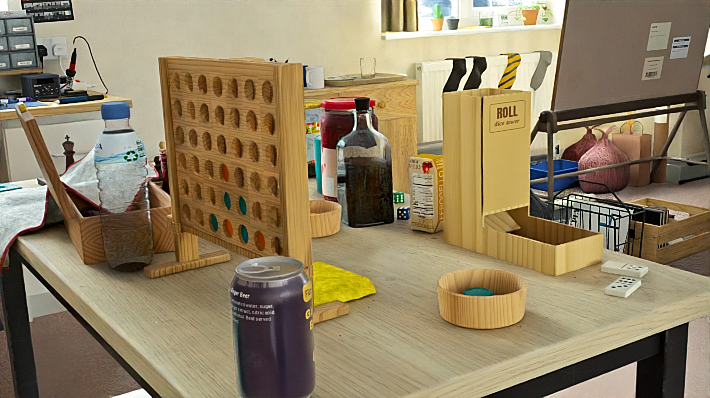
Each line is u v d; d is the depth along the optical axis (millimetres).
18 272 1614
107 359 2654
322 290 907
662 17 4021
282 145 803
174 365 770
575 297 906
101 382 2489
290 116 802
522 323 839
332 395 700
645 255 3376
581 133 5281
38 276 1342
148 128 3741
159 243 1121
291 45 4057
